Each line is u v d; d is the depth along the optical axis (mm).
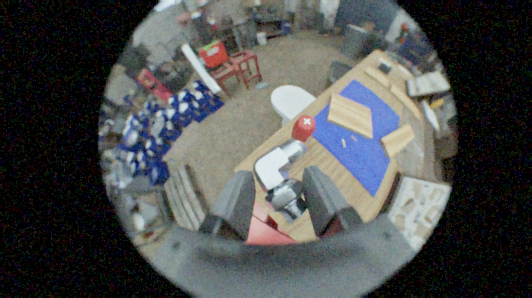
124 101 1977
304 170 81
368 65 521
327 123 322
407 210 122
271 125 1226
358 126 293
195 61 736
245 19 1917
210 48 1461
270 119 1262
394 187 202
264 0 1650
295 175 269
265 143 312
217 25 1680
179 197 799
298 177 266
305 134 117
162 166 972
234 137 1193
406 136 259
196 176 1012
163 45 2400
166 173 969
